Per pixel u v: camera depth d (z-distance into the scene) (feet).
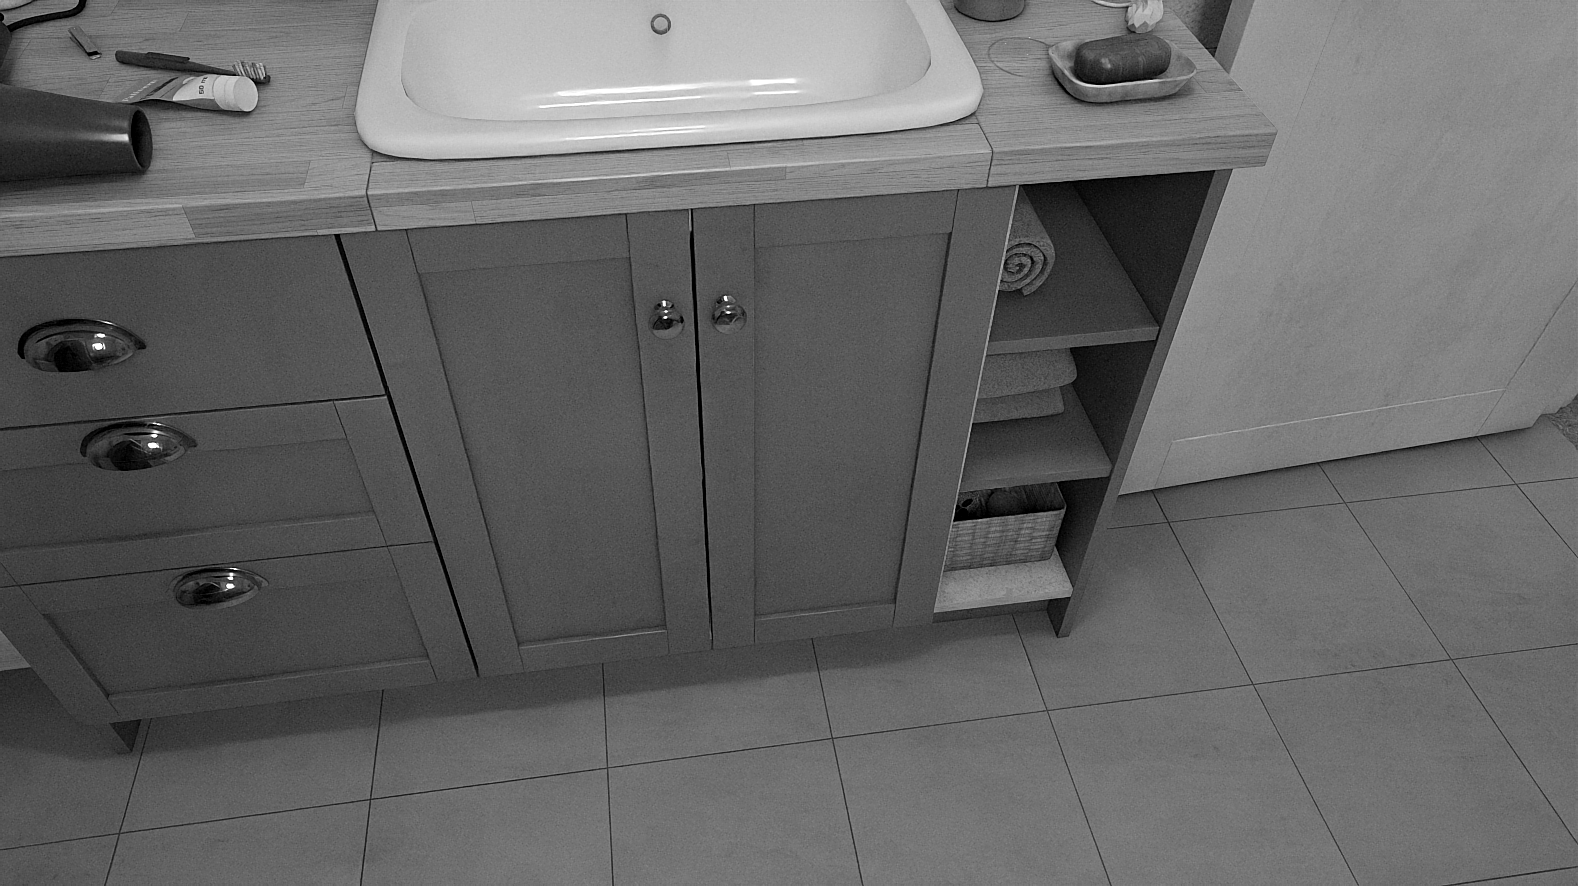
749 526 4.261
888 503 4.331
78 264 3.044
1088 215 4.431
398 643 4.488
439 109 3.651
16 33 3.532
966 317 3.669
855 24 3.919
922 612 4.853
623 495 4.068
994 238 3.454
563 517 4.104
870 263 3.483
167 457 3.485
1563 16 4.330
